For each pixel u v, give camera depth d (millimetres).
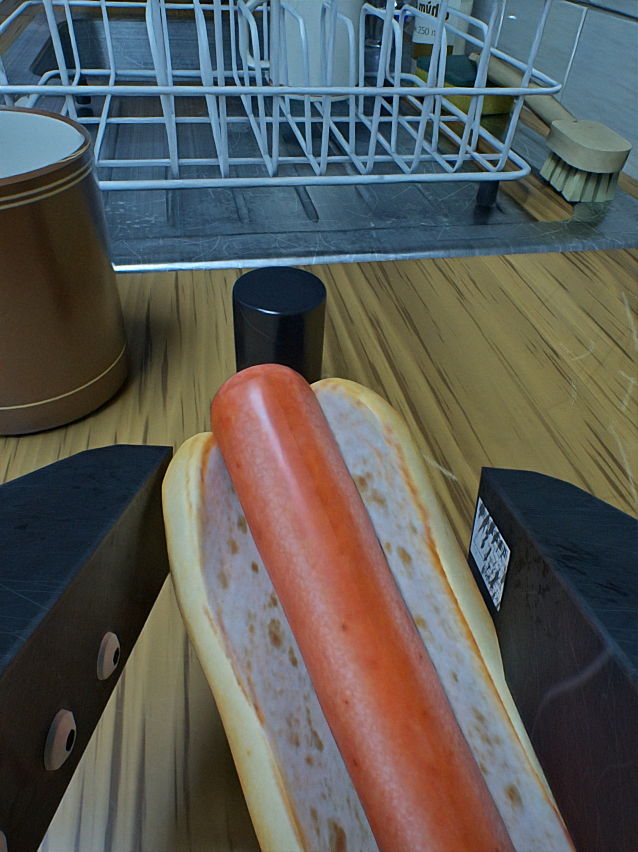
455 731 88
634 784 56
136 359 257
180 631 166
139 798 136
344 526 90
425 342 278
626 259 354
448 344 278
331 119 476
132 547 89
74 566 69
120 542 83
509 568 94
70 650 67
